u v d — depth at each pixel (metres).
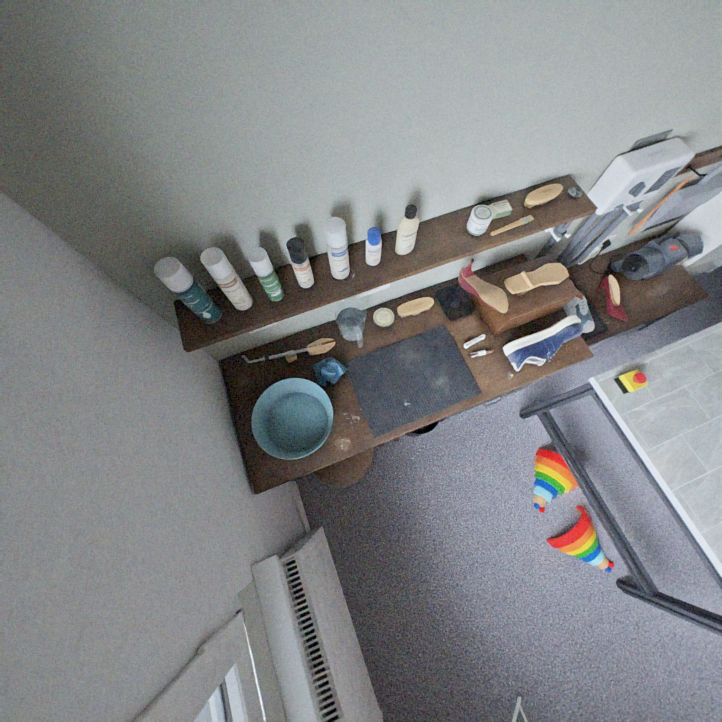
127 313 0.745
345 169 0.711
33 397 0.436
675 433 1.192
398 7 0.494
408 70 0.579
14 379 0.419
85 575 0.416
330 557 1.503
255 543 0.980
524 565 1.656
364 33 0.507
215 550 0.744
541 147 0.879
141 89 0.467
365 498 1.771
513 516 1.736
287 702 0.784
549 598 1.606
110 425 0.559
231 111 0.533
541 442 1.872
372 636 1.555
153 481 0.617
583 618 1.576
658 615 1.579
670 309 1.678
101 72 0.436
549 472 1.735
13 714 0.299
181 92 0.487
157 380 0.767
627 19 0.647
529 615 1.582
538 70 0.673
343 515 1.742
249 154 0.605
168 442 0.716
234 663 0.704
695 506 1.105
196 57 0.459
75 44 0.406
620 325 1.647
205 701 0.578
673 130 1.034
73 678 0.359
